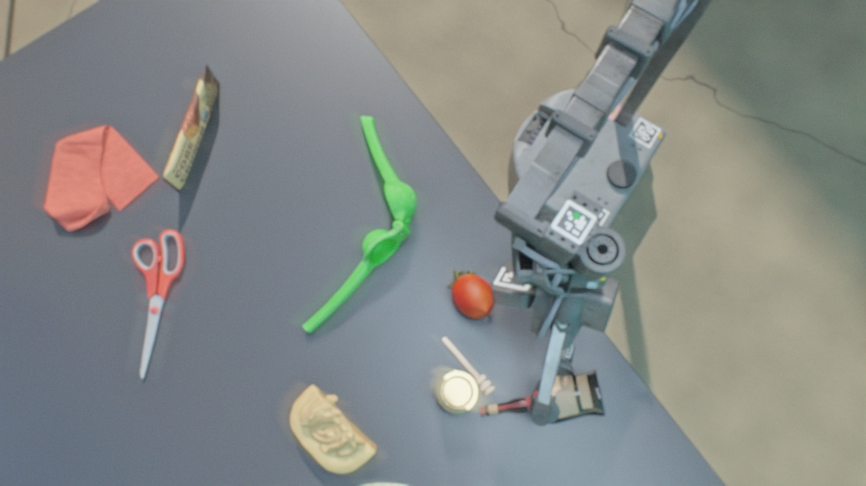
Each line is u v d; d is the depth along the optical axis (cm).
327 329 92.4
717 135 179.1
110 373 91.1
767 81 182.9
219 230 96.0
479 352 91.4
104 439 89.0
